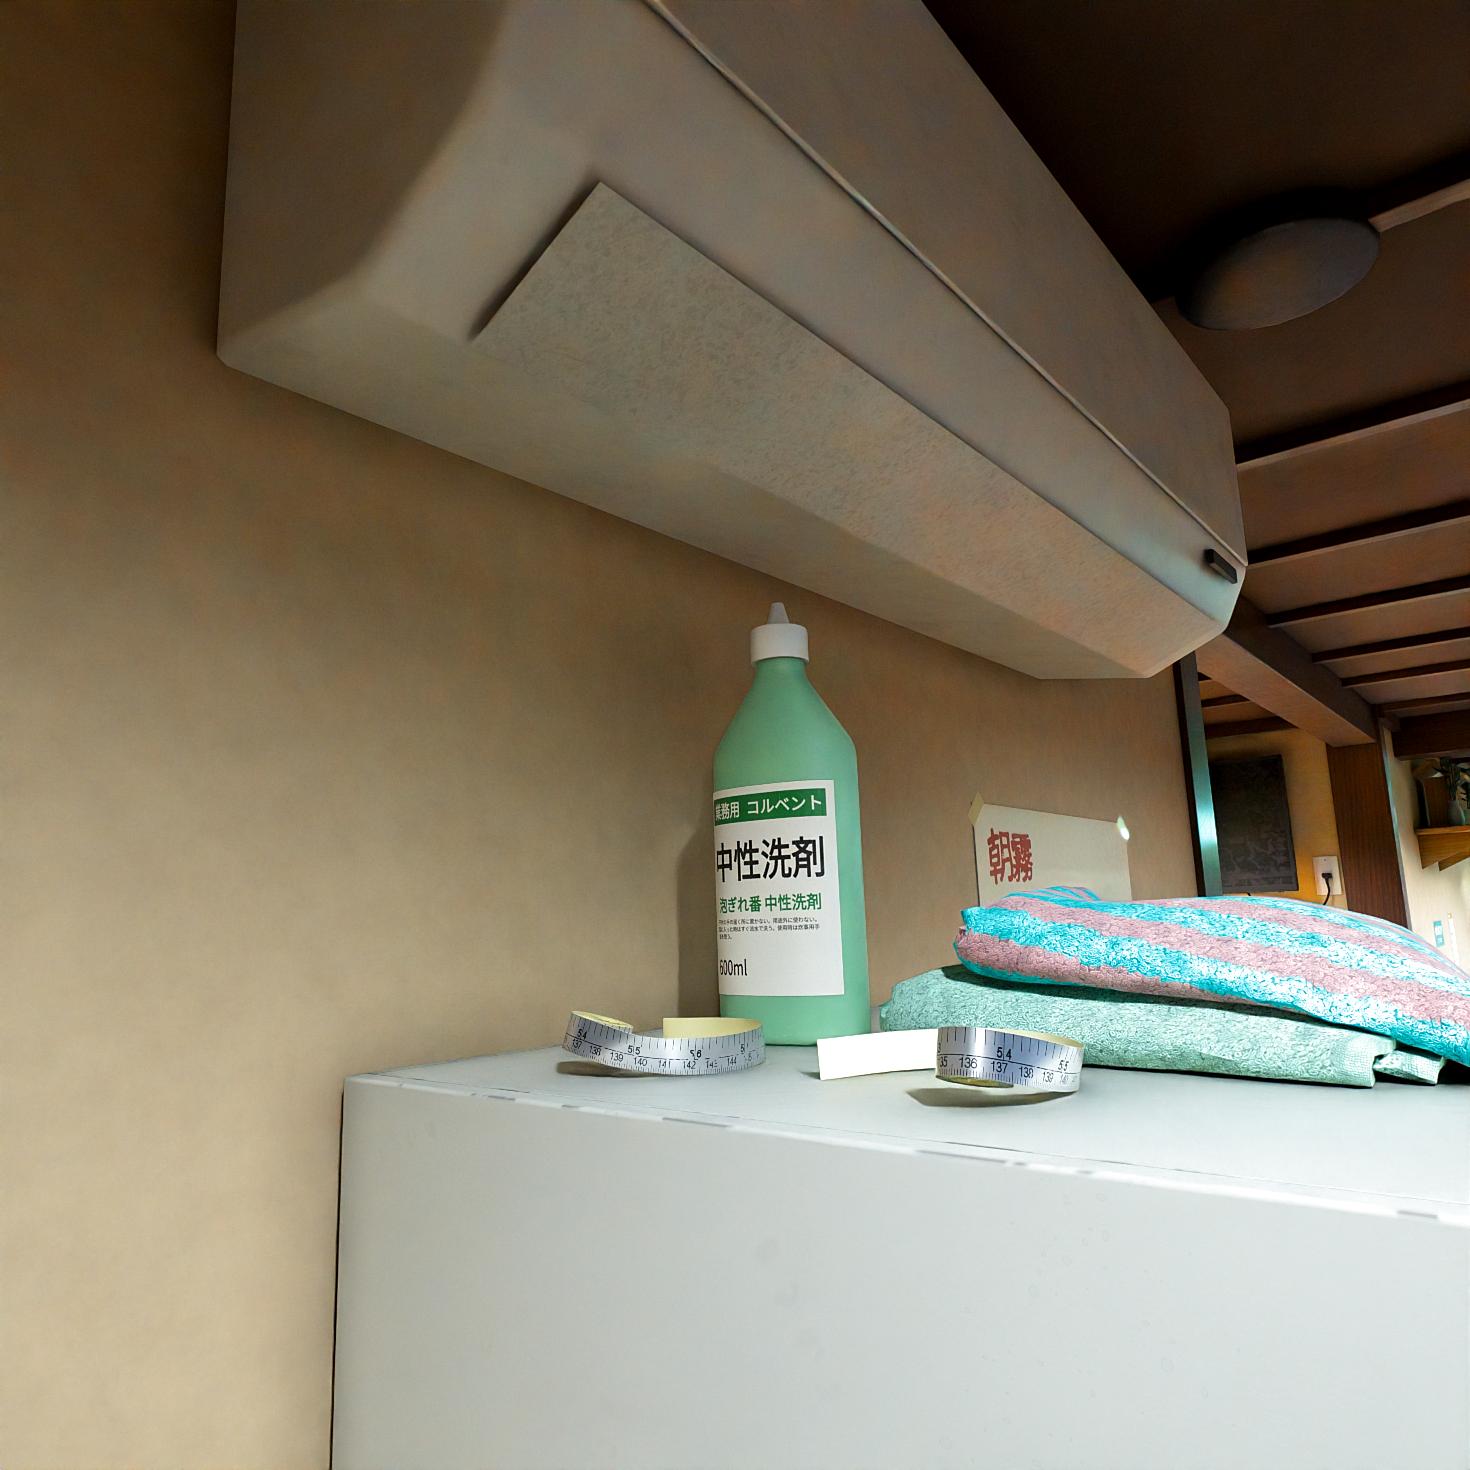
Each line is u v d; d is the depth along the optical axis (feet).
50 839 1.279
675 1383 1.042
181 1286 1.324
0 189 1.335
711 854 2.243
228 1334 1.360
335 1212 1.493
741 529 2.169
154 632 1.408
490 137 1.163
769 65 1.422
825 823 1.697
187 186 1.530
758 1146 1.009
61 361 1.363
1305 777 10.840
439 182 1.190
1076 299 2.344
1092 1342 0.790
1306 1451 0.694
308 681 1.572
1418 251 3.165
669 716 2.199
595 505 2.093
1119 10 2.278
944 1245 0.875
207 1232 1.357
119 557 1.386
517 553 1.931
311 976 1.513
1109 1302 0.785
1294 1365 0.704
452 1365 1.264
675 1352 1.046
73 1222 1.243
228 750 1.464
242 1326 1.374
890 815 2.851
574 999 1.891
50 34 1.409
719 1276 1.022
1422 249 3.156
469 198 1.216
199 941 1.398
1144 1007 1.322
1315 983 1.199
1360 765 10.498
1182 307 3.235
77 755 1.315
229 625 1.490
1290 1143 0.873
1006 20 2.294
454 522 1.828
